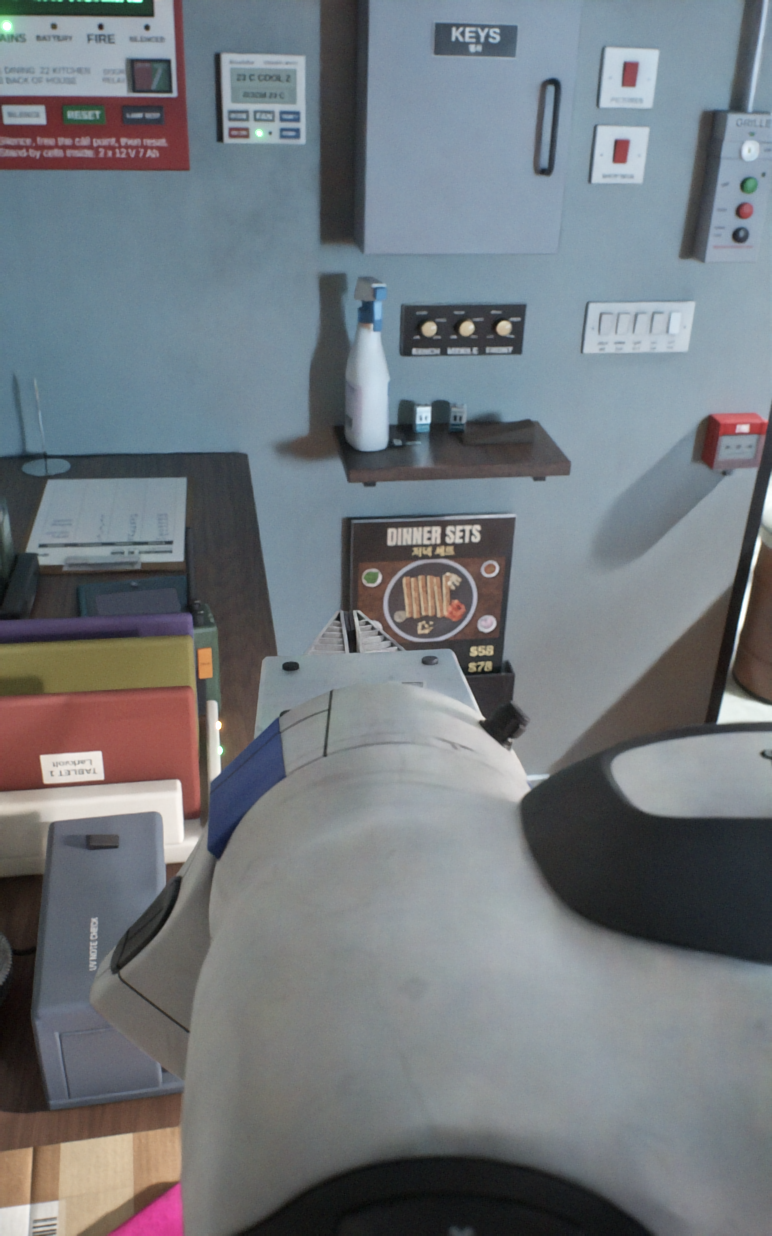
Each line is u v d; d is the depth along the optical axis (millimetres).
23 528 1646
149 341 1834
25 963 934
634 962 191
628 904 196
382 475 1794
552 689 2301
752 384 2034
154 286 1793
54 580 1511
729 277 1929
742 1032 180
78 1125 805
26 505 1716
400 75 1594
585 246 1865
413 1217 152
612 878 199
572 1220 155
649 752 234
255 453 1954
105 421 1887
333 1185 156
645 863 199
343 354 1892
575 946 193
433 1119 156
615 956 192
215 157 1714
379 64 1583
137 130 1607
